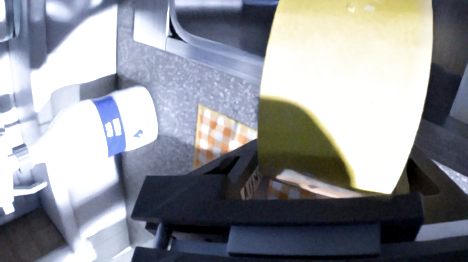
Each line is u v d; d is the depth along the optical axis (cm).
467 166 20.9
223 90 35.8
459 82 37.3
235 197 9.7
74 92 44.3
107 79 48.7
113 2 43.0
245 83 33.5
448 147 21.7
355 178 9.4
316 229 7.3
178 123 43.0
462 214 7.9
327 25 8.2
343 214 7.1
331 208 7.3
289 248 7.2
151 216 9.0
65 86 42.5
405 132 7.8
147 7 39.1
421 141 23.2
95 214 58.3
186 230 9.5
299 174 10.5
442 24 40.0
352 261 6.2
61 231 54.7
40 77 37.1
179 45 37.5
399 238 7.4
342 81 8.2
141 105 43.2
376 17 7.8
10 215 51.7
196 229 9.4
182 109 41.5
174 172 47.6
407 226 6.8
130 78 47.3
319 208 7.4
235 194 9.7
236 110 35.6
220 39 35.3
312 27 8.4
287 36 8.6
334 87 8.3
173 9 36.2
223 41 34.6
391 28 7.6
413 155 10.2
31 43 33.8
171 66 40.2
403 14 7.6
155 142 48.3
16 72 42.1
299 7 8.6
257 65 31.4
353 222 6.9
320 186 10.7
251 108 34.1
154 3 38.0
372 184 9.3
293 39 8.6
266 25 47.1
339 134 8.7
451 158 21.8
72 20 38.7
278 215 7.7
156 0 37.6
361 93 8.0
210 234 9.1
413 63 7.3
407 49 7.4
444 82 35.4
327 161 9.4
